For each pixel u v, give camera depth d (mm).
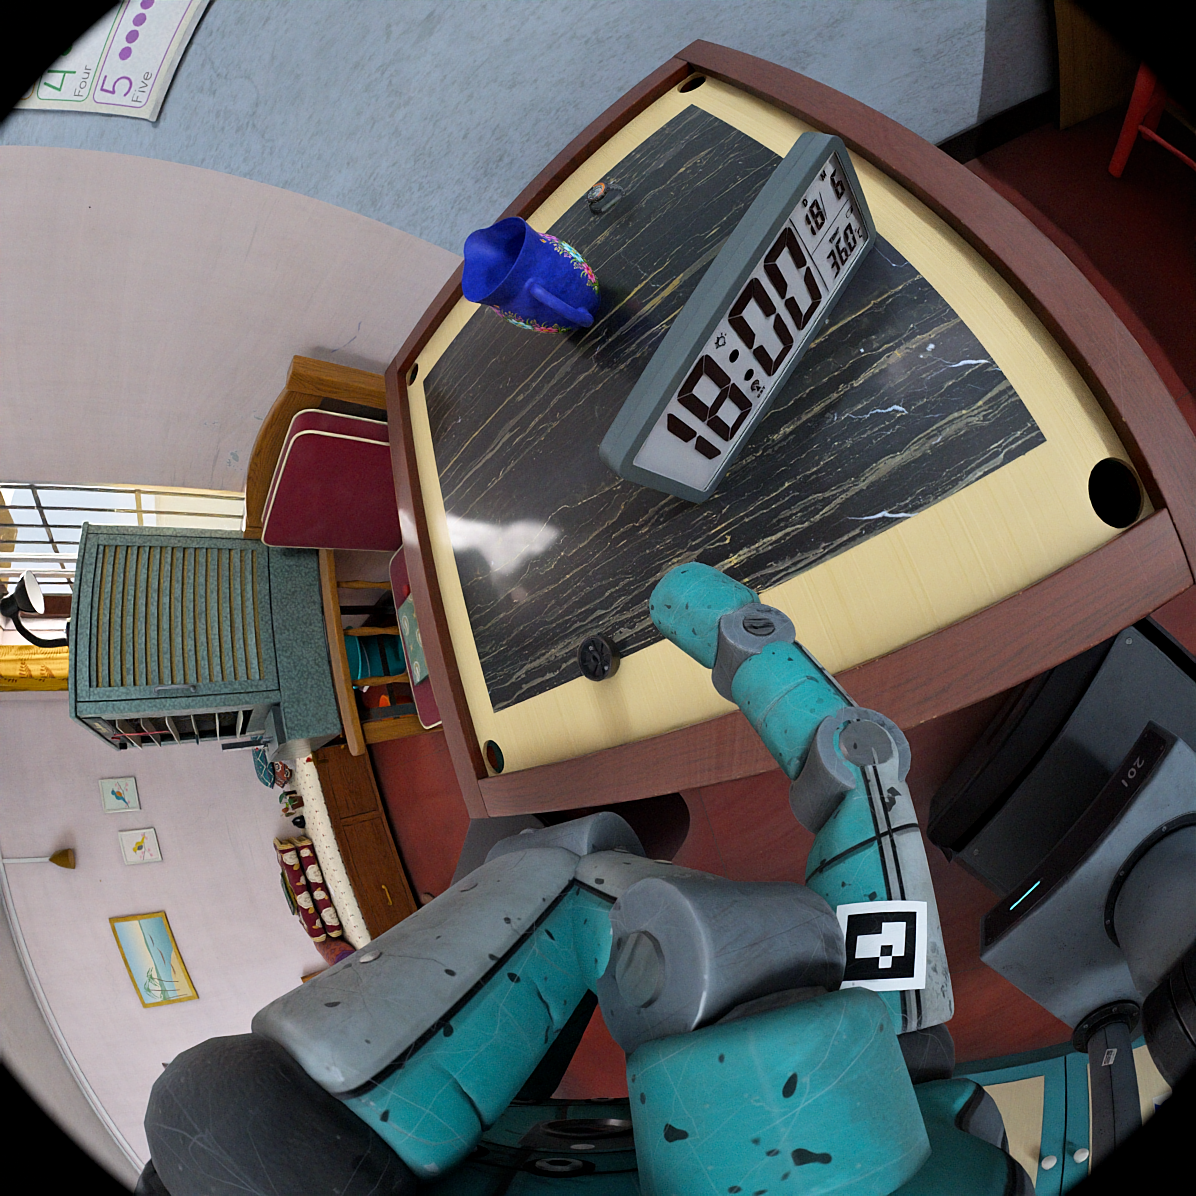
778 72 234
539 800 442
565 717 443
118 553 717
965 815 467
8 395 294
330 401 829
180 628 801
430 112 366
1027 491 192
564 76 363
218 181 307
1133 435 127
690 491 319
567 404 443
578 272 359
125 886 1263
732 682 88
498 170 498
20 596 528
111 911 1110
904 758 60
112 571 694
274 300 550
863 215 210
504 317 388
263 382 694
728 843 947
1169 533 115
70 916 874
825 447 281
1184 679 236
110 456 596
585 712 426
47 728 1239
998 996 458
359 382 729
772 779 889
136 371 489
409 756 1983
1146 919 114
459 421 578
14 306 197
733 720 308
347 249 532
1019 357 184
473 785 522
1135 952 105
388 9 190
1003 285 180
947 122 404
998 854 398
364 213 485
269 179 353
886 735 63
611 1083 1157
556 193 468
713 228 325
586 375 426
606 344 409
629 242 389
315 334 659
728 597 95
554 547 452
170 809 1716
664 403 242
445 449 599
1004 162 425
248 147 288
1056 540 180
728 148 304
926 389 231
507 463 504
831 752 63
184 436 691
